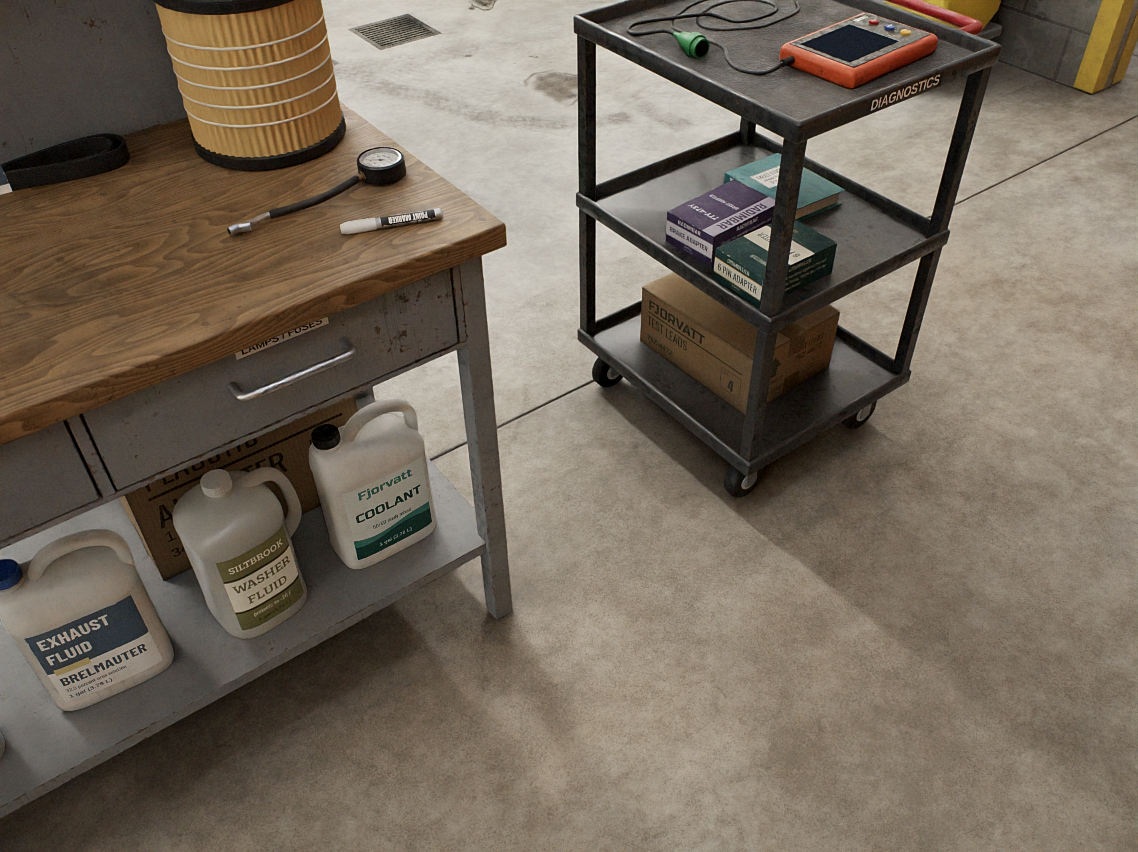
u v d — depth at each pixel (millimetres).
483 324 1517
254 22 1362
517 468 2304
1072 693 1847
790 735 1790
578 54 1966
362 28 4329
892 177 3295
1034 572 2059
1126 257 2924
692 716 1821
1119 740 1775
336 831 1669
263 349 1298
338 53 4125
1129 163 3346
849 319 2715
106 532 1482
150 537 1708
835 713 1822
